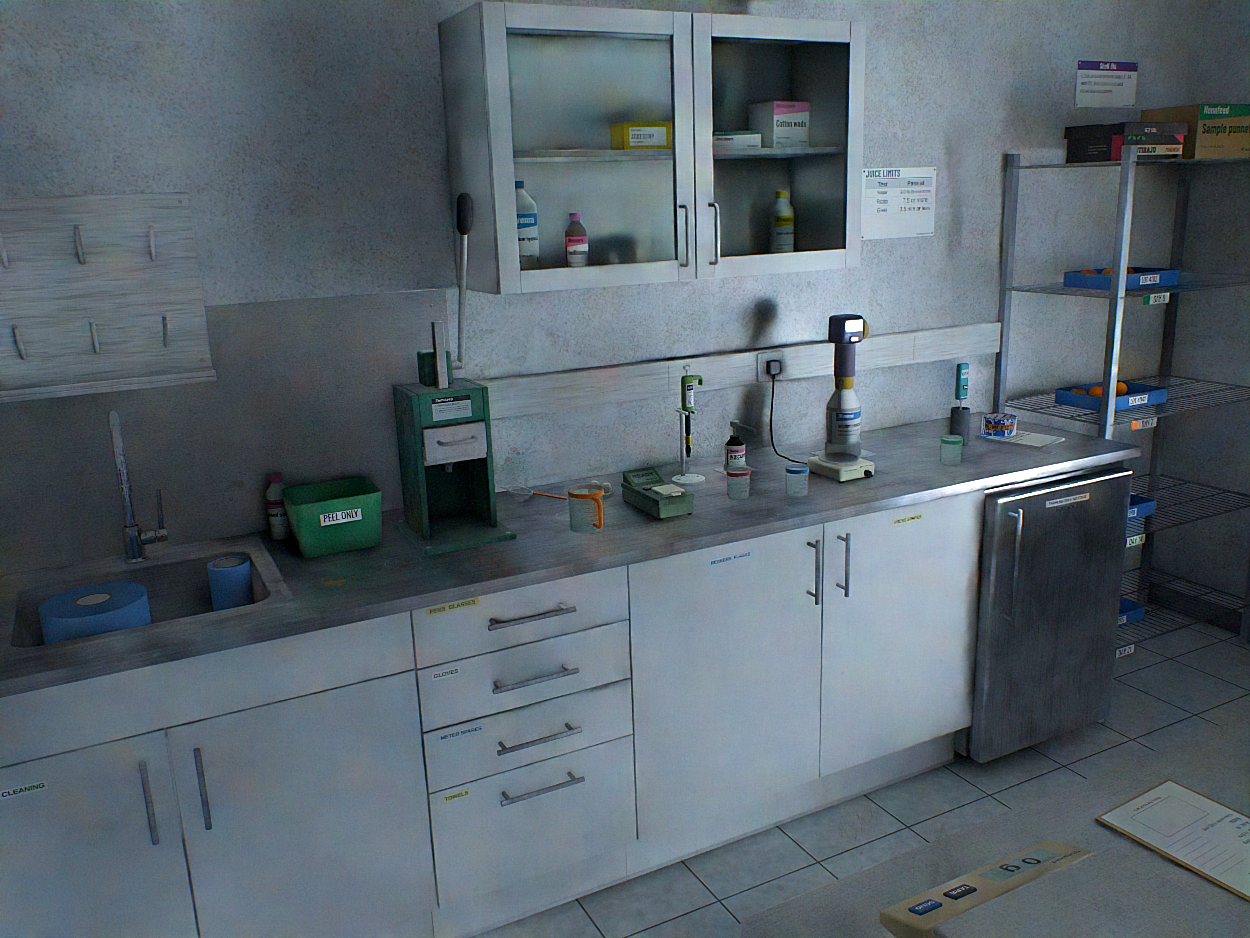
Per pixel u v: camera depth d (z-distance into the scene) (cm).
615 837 246.0
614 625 233.1
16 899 185.9
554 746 232.5
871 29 300.3
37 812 184.5
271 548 236.8
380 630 207.3
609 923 243.4
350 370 250.9
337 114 237.7
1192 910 104.1
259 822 204.1
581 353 279.2
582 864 251.3
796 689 262.9
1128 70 351.1
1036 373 362.4
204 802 193.7
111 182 219.7
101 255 220.1
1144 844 124.8
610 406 286.8
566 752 234.3
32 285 215.4
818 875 257.8
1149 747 310.6
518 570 217.0
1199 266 378.0
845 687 270.7
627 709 239.7
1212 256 373.1
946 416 346.8
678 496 248.0
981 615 288.2
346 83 237.2
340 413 252.0
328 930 216.1
